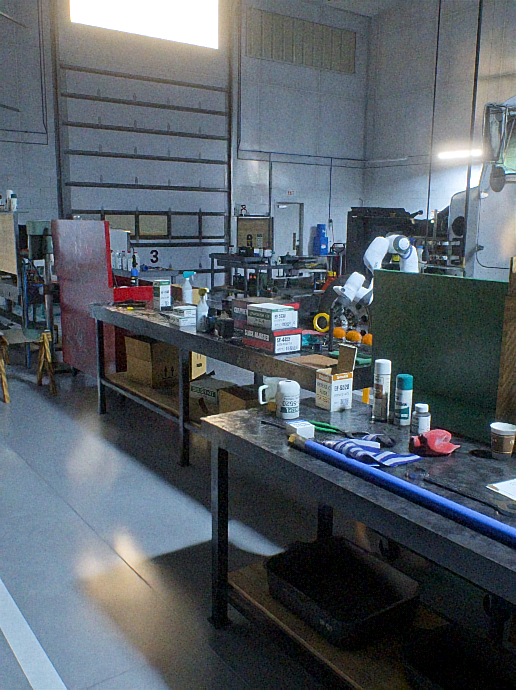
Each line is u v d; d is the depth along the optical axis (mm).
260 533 3623
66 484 4248
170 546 3466
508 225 5653
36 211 12780
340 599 2644
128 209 13818
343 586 2738
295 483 2182
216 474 2675
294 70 15749
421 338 2885
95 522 3726
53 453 4798
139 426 5443
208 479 4360
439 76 15297
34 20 12204
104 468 4526
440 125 15410
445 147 15357
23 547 3435
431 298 2810
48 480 4308
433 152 15650
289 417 2647
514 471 2128
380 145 16990
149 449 4908
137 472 4463
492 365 2605
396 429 2539
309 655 2337
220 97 14656
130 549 3429
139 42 13430
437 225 6432
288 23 15426
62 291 6910
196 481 4324
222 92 14666
